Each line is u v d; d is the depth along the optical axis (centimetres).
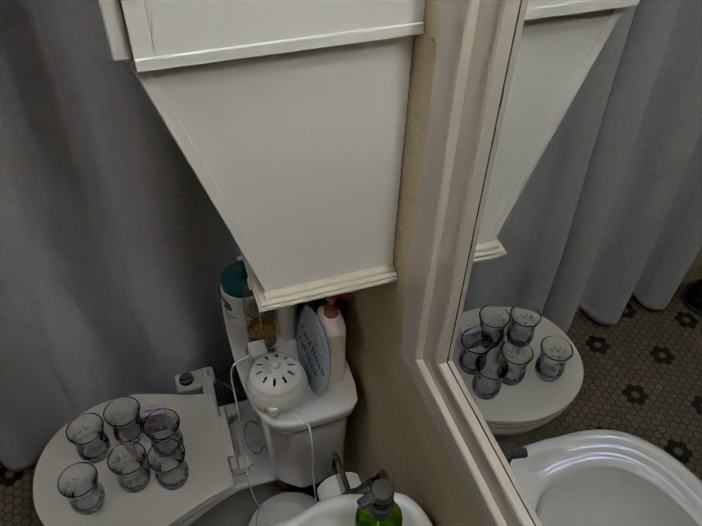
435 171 66.6
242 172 75.3
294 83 69.7
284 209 81.0
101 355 169.8
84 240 153.2
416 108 74.4
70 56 126.4
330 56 68.9
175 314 168.6
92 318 162.3
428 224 71.4
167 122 67.8
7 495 191.3
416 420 99.8
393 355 104.3
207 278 169.4
